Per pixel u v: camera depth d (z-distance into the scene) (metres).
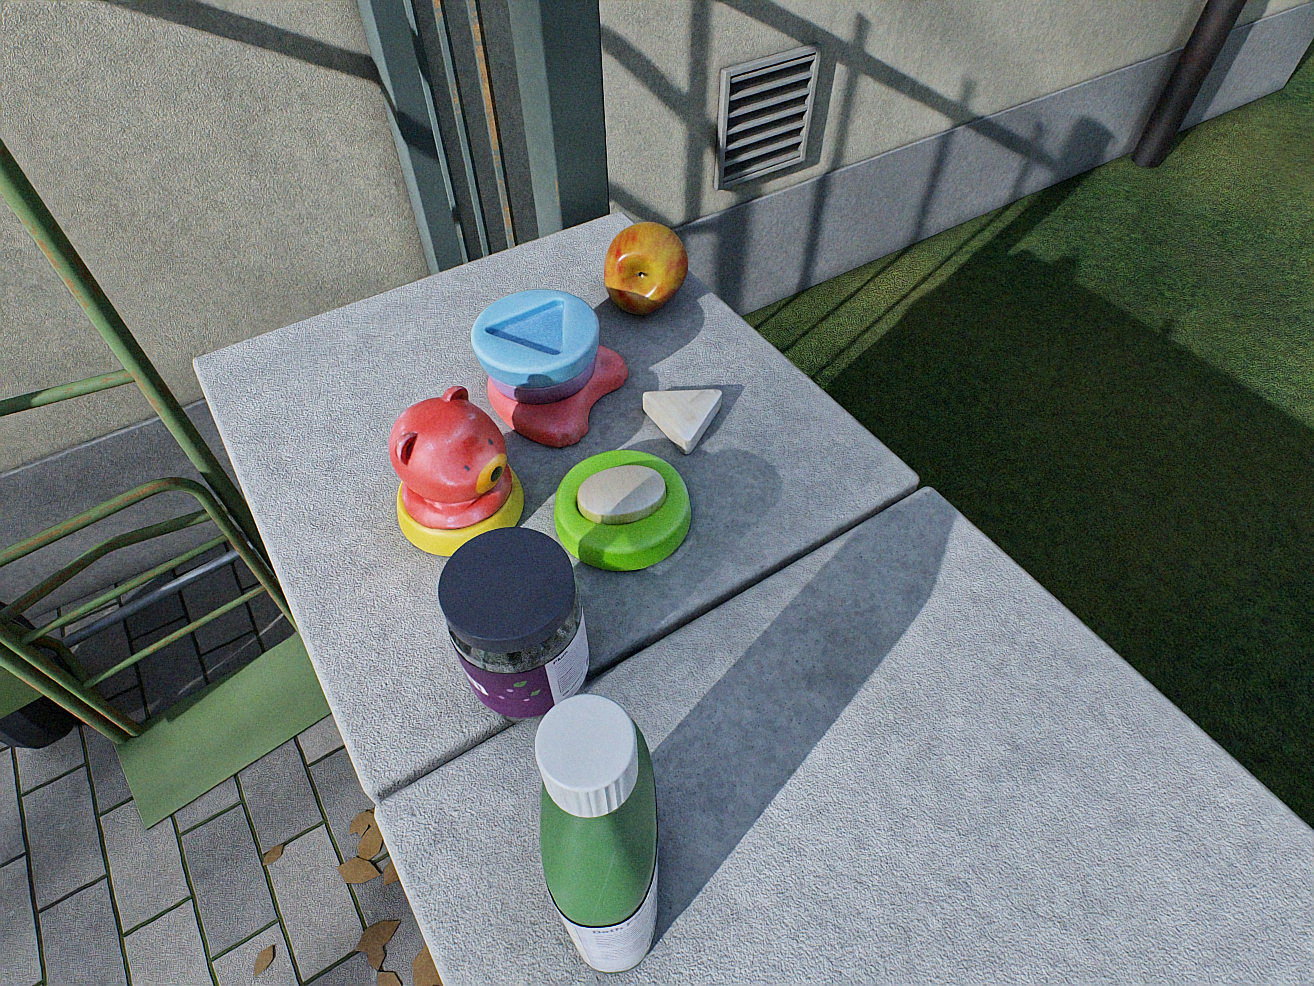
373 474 0.552
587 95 0.695
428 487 0.463
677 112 1.458
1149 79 2.280
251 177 1.124
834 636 0.473
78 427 1.227
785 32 1.471
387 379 0.614
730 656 0.464
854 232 1.987
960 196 2.143
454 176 1.297
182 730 1.269
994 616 0.483
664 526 0.497
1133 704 0.447
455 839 0.398
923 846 0.398
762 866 0.391
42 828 1.175
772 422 0.587
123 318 1.155
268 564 1.212
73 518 0.950
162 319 1.188
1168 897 0.383
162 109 1.008
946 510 0.536
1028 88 2.005
